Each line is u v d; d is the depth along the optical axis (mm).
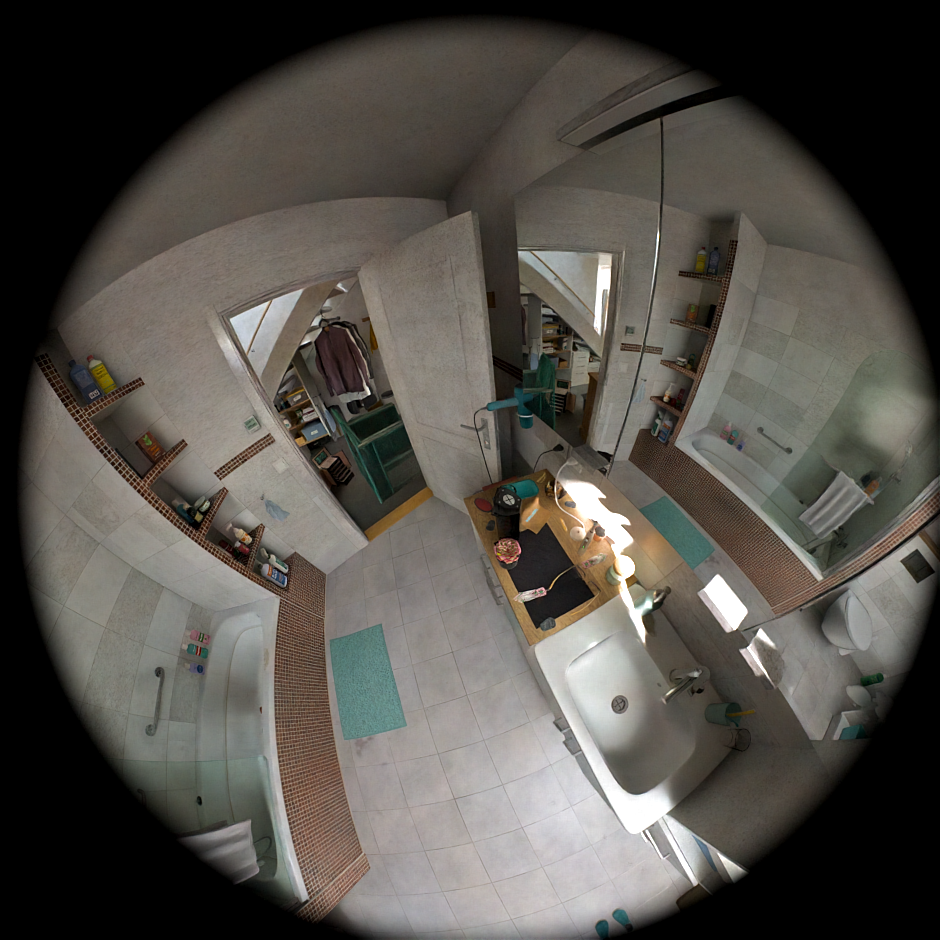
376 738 880
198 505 714
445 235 603
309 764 559
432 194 810
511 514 742
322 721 851
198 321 486
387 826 466
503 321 1036
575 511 967
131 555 419
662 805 187
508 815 542
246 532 1096
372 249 892
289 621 1084
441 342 998
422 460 1958
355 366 2379
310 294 1635
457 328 889
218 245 366
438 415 1401
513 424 1414
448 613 1492
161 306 311
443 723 969
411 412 1570
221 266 434
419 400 1418
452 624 1433
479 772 746
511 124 270
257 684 919
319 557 1634
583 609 674
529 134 269
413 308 940
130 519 368
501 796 631
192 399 617
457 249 629
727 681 334
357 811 509
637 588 685
